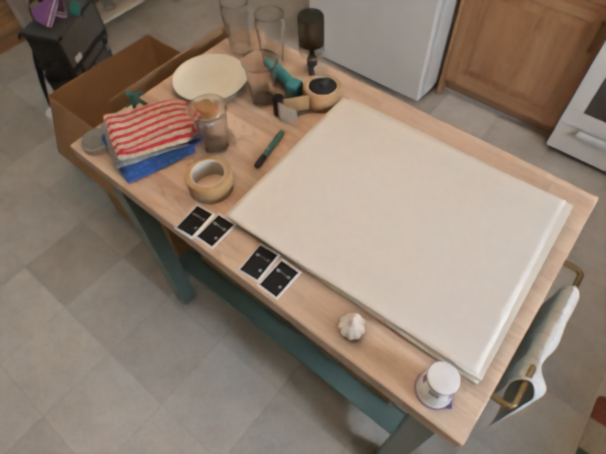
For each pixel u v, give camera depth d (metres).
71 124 1.565
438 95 2.568
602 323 1.788
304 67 1.300
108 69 1.719
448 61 2.396
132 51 1.762
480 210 0.970
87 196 2.208
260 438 1.581
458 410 0.770
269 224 0.961
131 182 1.071
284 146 1.126
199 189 0.993
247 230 0.974
